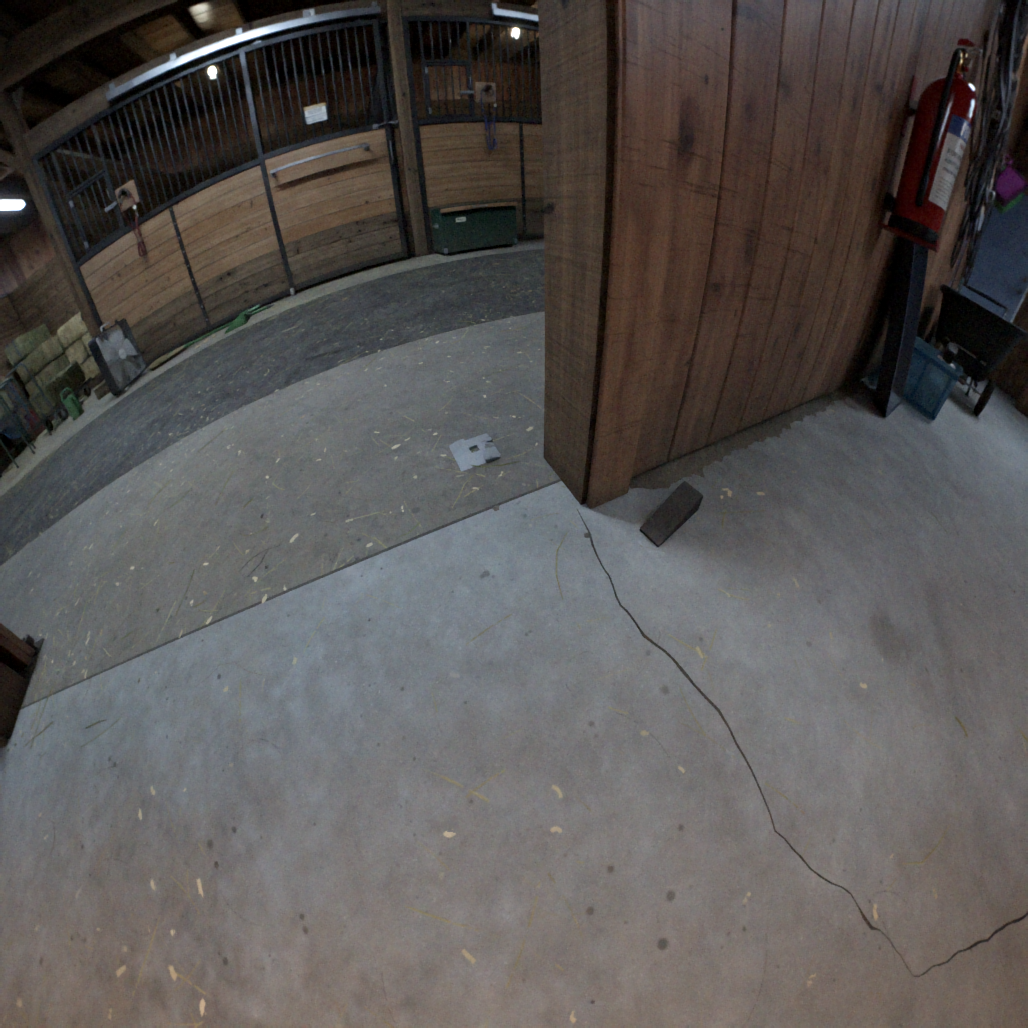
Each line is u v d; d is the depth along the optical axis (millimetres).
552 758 342
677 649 410
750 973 158
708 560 495
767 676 365
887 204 411
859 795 235
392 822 300
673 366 483
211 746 333
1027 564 328
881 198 407
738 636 408
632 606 458
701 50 189
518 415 787
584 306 397
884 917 135
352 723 372
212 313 2406
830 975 124
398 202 2595
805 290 503
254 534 594
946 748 215
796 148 292
